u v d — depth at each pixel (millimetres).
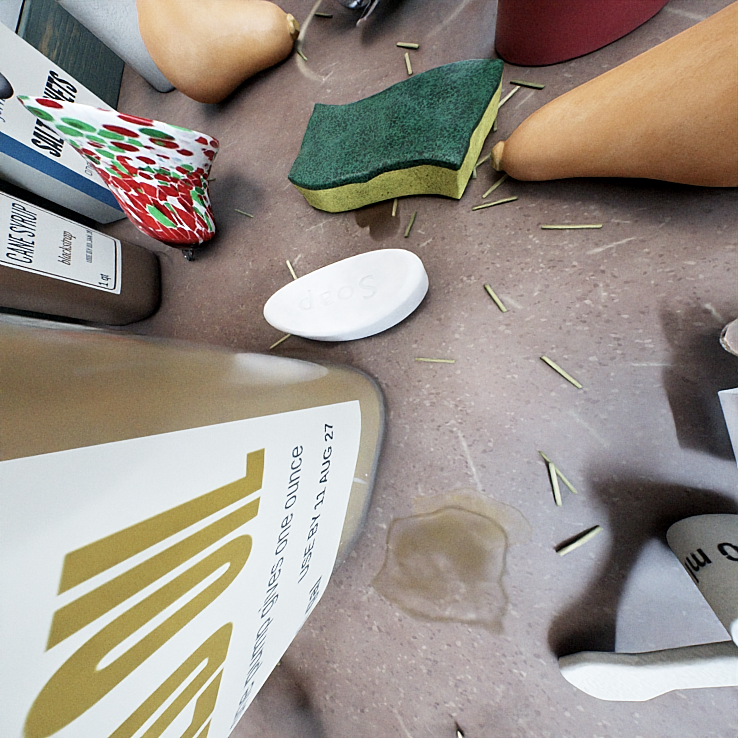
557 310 112
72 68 284
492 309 122
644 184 106
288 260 177
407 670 117
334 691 128
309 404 73
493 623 107
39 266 162
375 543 129
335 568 136
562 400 107
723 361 90
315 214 172
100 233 198
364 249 154
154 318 230
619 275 105
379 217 152
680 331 96
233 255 199
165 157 143
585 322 107
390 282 111
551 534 103
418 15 160
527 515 107
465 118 111
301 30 202
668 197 102
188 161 152
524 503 108
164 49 181
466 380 122
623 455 98
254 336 180
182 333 212
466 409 121
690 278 97
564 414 106
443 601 115
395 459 131
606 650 93
